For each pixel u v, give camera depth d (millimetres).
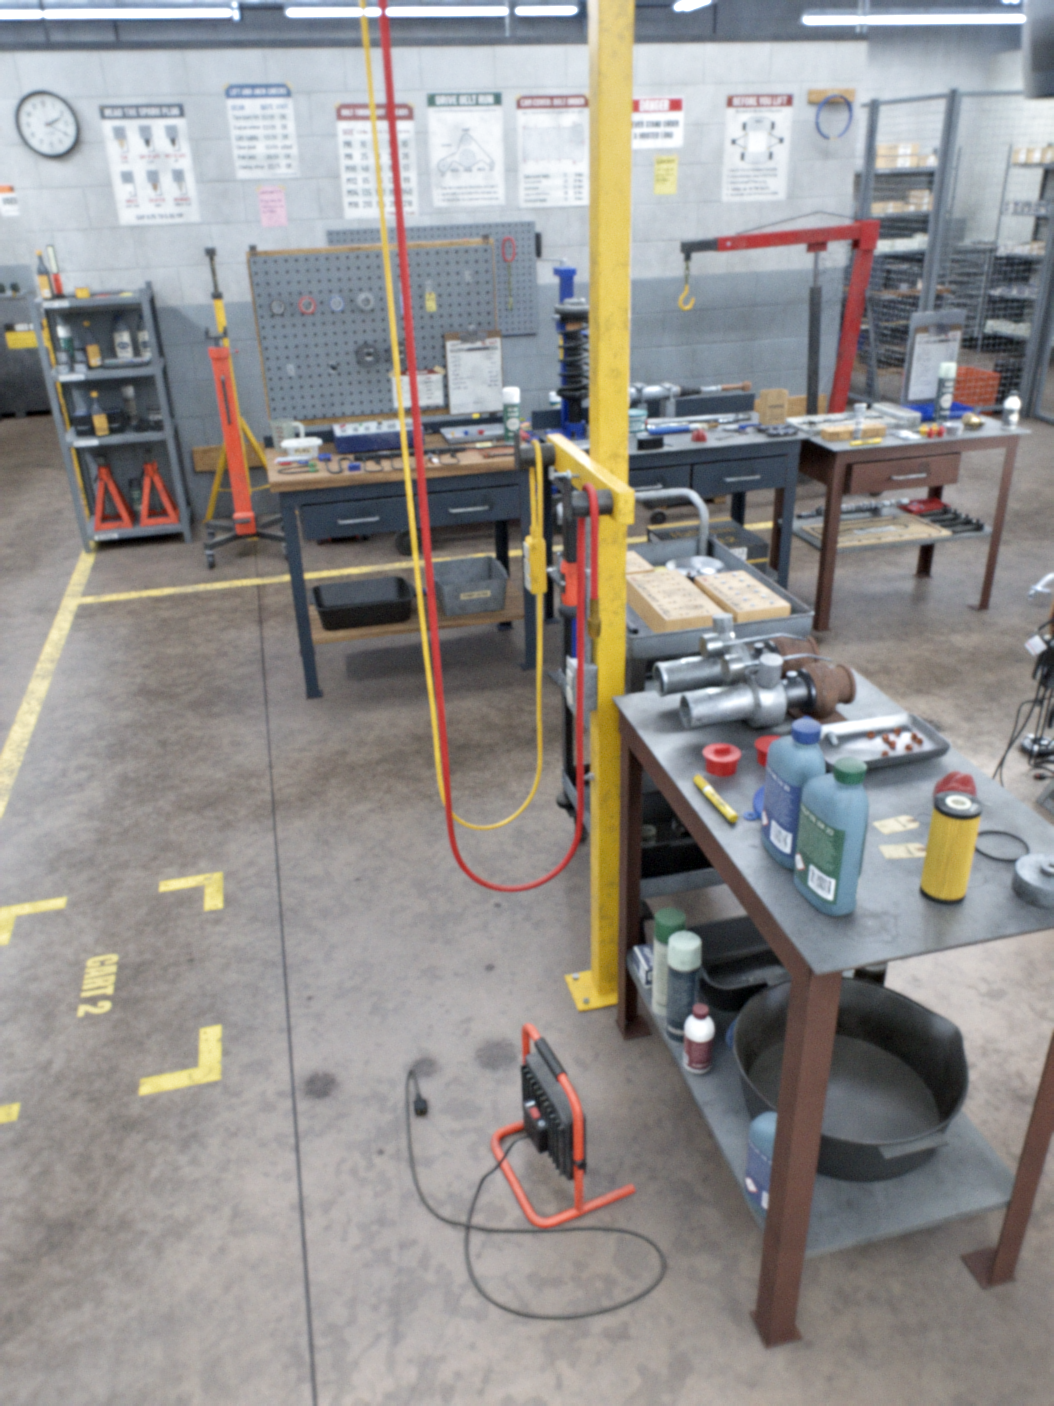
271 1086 2408
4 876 3179
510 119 5911
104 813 3479
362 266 4016
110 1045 2539
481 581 4225
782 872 1627
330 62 5592
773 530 4905
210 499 6342
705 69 6036
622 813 2263
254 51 5491
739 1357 1827
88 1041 2554
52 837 3361
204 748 3856
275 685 4316
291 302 4012
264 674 4415
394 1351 1856
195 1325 1910
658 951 2185
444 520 3992
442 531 6097
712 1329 1872
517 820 3360
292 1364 1842
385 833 3318
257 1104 2362
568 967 2734
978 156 11205
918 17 9268
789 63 6128
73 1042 2552
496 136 5930
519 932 2866
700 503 2881
